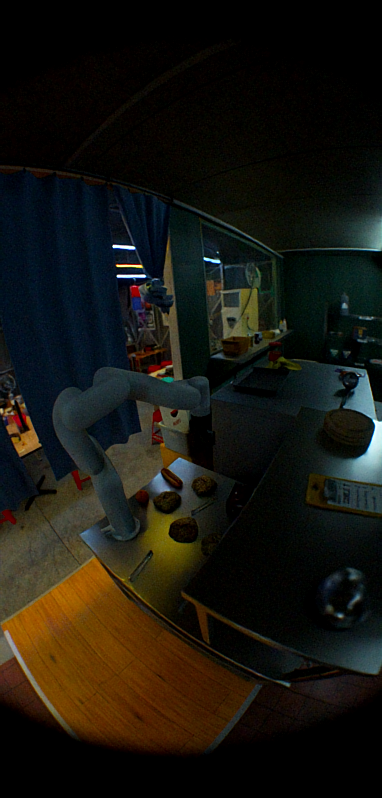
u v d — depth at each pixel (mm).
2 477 707
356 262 2587
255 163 790
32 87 188
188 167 843
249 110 422
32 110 275
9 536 1605
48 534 1707
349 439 482
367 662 95
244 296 3445
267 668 301
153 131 542
